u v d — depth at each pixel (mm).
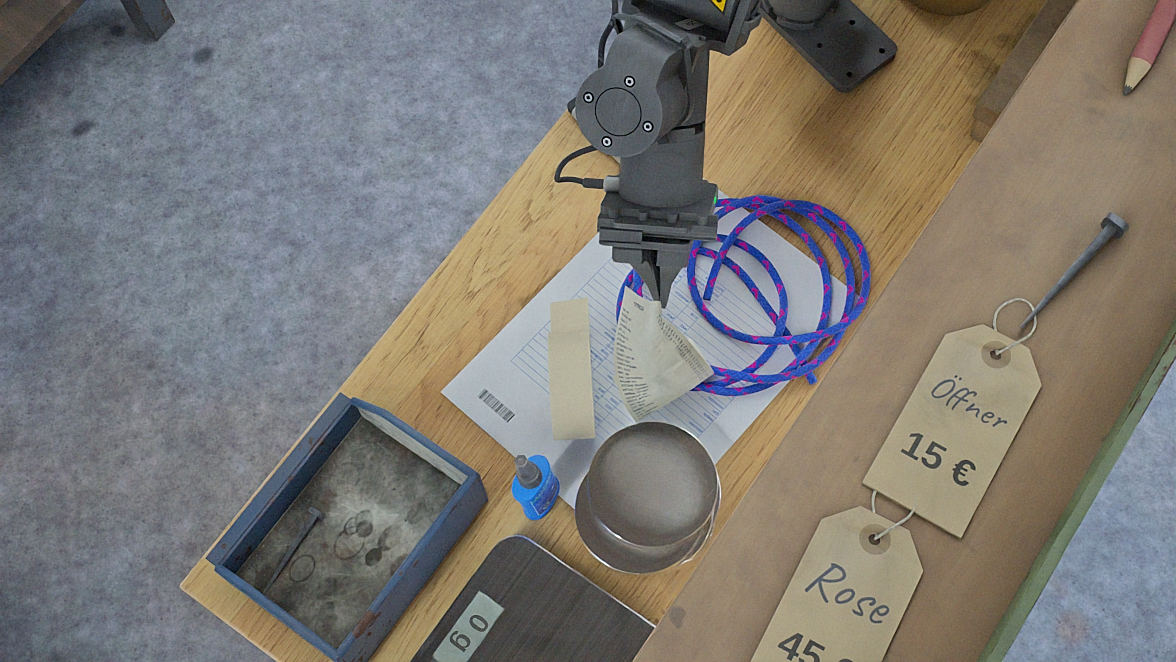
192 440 2093
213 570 1100
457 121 2307
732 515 640
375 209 2244
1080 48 737
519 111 2313
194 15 2402
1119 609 1967
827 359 1162
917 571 625
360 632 1010
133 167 2284
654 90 839
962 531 632
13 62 2134
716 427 1138
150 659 1964
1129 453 2058
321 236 2227
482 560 1100
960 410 655
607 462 1076
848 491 643
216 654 1965
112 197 2262
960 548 631
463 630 1060
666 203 937
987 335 670
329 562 1097
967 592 623
